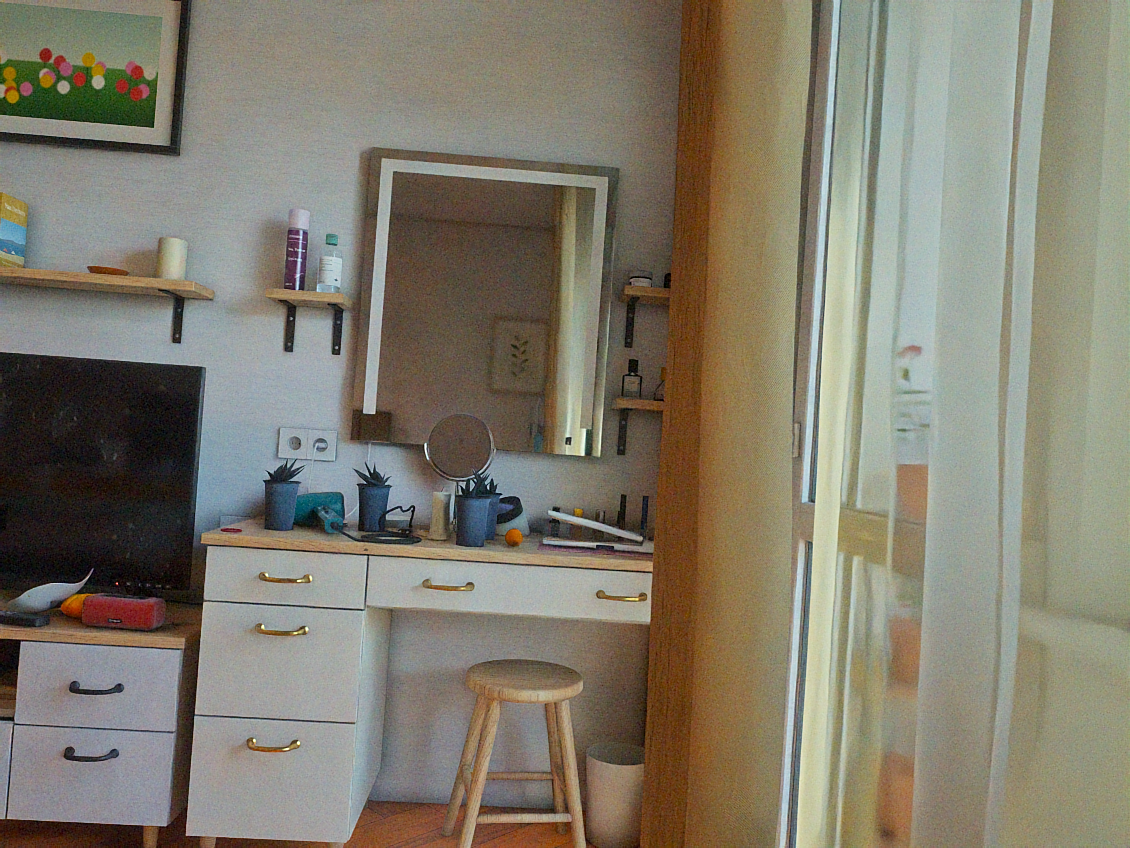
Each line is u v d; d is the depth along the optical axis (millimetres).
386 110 2394
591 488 2410
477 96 2408
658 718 725
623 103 2428
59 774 1910
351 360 2381
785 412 587
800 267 1807
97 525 2130
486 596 1941
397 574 1932
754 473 591
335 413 2377
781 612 580
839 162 705
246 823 1908
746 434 595
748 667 585
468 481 2030
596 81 2425
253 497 2363
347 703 1923
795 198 594
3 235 2219
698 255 660
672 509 728
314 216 2381
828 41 1700
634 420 2419
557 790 2222
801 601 1678
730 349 603
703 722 597
